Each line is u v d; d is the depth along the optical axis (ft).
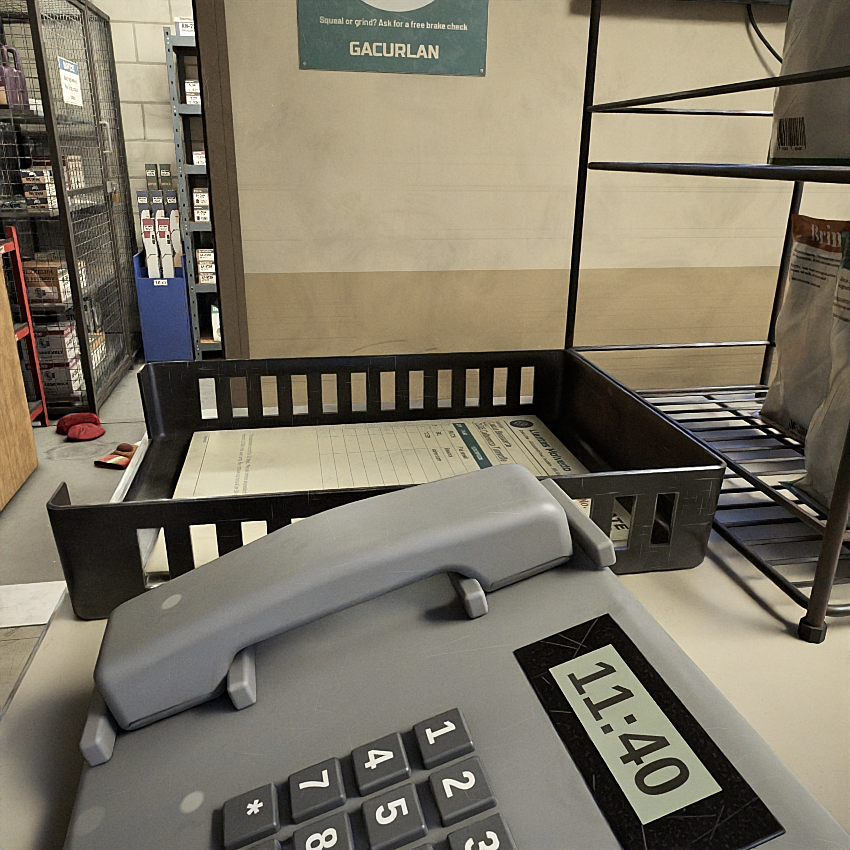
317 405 1.978
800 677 1.088
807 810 0.577
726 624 1.209
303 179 5.556
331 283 5.857
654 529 1.487
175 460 1.789
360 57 5.330
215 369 1.903
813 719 1.006
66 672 1.078
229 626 0.834
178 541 1.162
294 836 0.664
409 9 5.279
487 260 6.010
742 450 1.814
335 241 5.752
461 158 5.701
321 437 1.870
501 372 6.365
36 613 6.459
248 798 0.715
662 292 6.369
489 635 0.851
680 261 6.300
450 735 0.720
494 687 0.777
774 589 1.309
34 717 0.992
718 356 6.675
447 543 0.867
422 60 5.407
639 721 0.685
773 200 6.256
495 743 0.711
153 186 13.943
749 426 1.966
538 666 0.783
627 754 0.657
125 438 10.447
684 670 0.733
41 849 0.805
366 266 5.858
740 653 1.139
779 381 1.951
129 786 0.787
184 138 14.026
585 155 1.989
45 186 10.337
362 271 5.866
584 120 1.961
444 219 5.838
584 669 0.761
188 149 14.191
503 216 5.910
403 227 5.804
